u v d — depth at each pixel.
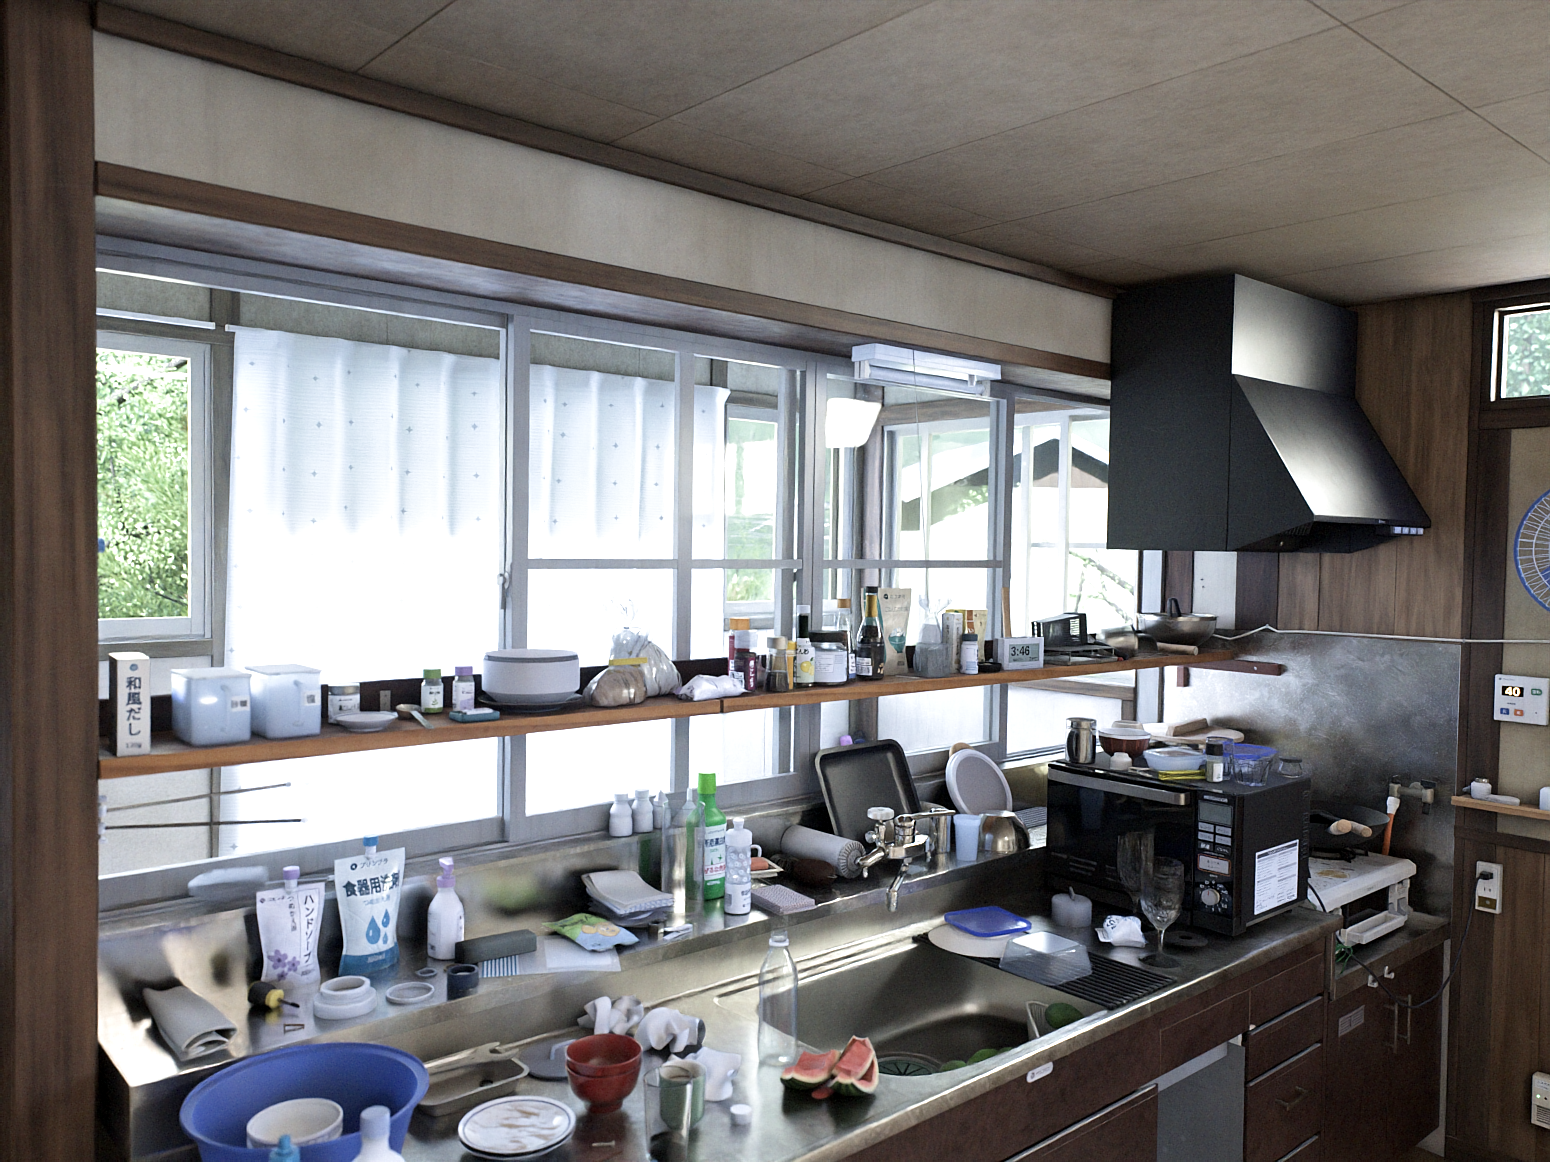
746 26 1.711
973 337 2.971
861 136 2.160
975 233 2.815
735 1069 1.929
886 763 3.131
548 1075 1.951
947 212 2.642
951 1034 2.615
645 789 2.618
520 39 1.769
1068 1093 2.210
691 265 2.389
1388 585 3.530
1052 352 3.193
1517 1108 3.299
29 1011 1.674
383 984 2.057
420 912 2.254
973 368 3.045
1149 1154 2.406
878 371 2.868
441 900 2.191
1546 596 3.228
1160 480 3.258
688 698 2.453
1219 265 3.100
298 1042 1.824
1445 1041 3.432
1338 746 3.643
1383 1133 3.180
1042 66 1.837
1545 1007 3.244
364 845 2.122
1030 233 2.808
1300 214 2.624
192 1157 1.698
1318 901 3.016
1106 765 3.043
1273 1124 2.760
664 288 2.342
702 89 1.950
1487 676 3.332
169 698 1.976
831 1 1.629
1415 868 3.403
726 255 2.447
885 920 2.694
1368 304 3.626
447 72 1.899
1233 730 3.855
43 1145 1.692
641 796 2.605
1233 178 2.376
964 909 2.878
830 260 2.642
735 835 2.460
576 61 1.846
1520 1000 3.289
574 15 1.685
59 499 1.673
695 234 2.392
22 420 1.641
